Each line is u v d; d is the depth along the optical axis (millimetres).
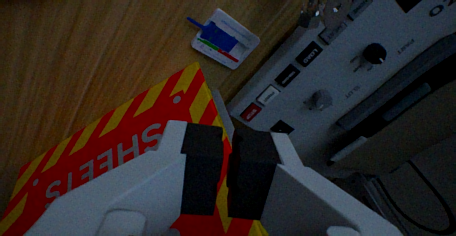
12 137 257
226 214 167
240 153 55
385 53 239
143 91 267
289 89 280
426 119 325
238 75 293
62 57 209
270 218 58
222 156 53
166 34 225
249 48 262
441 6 224
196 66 252
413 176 637
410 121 310
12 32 183
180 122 63
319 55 256
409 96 265
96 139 258
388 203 472
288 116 304
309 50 248
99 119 273
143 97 261
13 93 219
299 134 321
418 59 252
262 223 61
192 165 53
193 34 234
